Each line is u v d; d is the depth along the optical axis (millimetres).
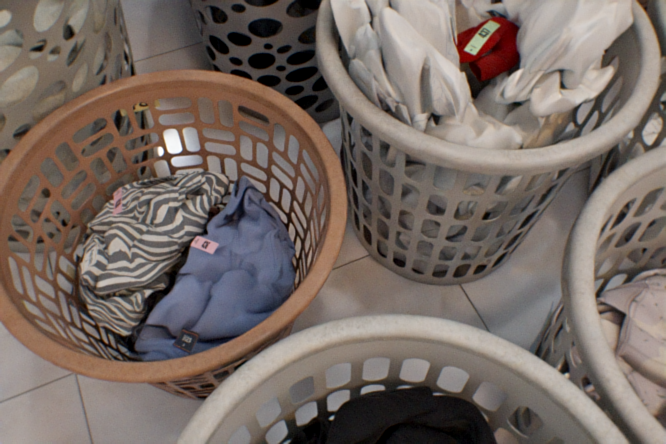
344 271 1035
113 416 906
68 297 792
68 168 892
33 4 675
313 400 630
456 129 741
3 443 885
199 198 837
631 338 725
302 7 1007
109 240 781
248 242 788
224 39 1044
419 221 842
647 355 711
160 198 804
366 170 943
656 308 751
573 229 618
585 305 563
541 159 654
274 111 776
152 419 904
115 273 761
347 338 546
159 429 896
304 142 757
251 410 551
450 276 982
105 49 879
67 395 922
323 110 1217
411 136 668
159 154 1164
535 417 801
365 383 634
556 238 1071
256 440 605
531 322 988
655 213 743
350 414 568
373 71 704
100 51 856
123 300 772
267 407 914
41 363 948
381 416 561
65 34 846
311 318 989
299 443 579
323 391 623
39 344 598
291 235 1071
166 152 871
